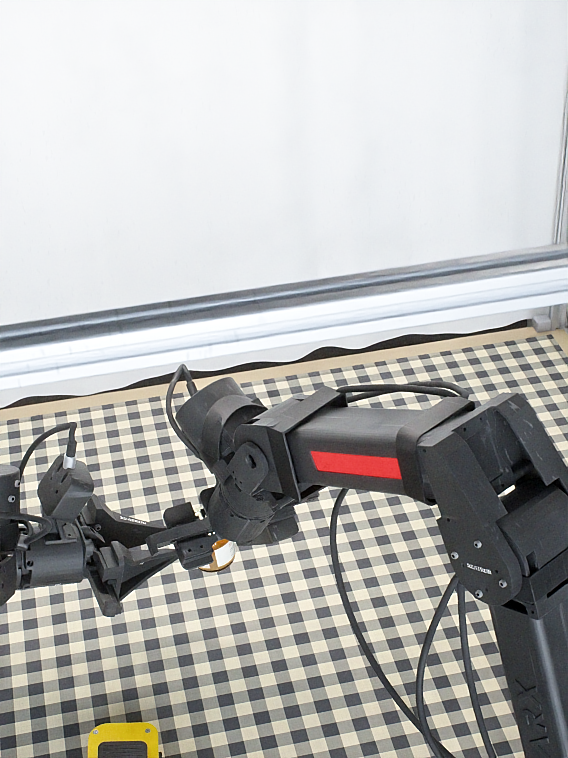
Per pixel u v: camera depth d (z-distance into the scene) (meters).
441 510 0.877
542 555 0.863
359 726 1.266
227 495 1.140
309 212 1.664
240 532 1.179
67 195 1.561
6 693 1.315
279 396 1.703
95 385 1.718
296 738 1.257
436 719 1.269
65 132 1.519
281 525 1.245
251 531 1.179
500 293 0.570
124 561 1.219
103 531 1.282
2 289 1.626
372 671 1.321
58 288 1.628
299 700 1.294
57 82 1.484
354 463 0.967
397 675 1.316
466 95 1.606
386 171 1.653
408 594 1.407
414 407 1.674
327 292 0.559
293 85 1.554
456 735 1.253
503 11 1.557
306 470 1.022
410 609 1.389
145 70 1.508
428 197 1.685
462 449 0.860
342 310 0.551
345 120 1.592
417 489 0.914
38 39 1.450
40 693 1.313
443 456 0.852
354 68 1.555
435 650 1.341
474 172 1.667
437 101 1.607
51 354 0.532
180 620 1.387
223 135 1.574
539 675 0.898
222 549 1.287
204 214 1.622
